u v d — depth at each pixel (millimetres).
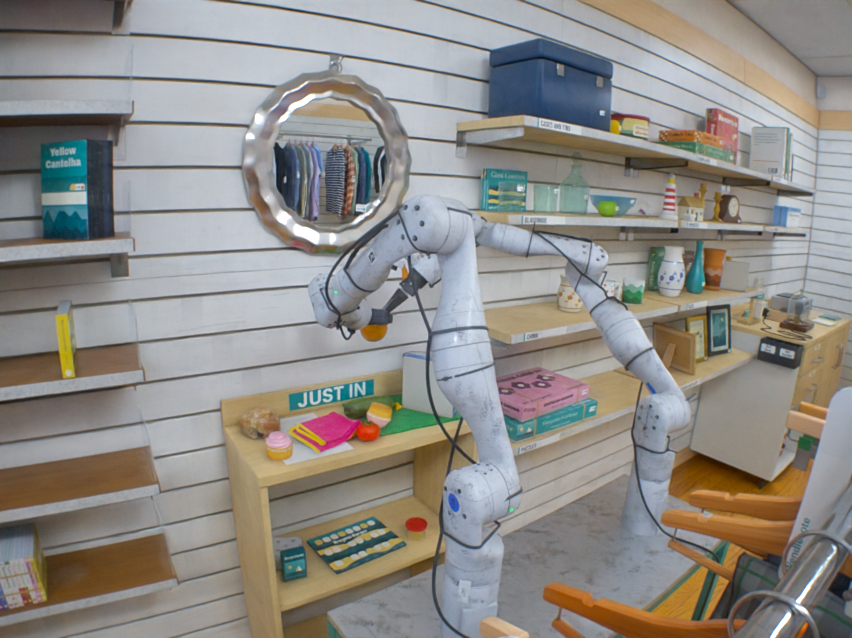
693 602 1783
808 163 3378
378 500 1664
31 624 1088
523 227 1784
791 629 201
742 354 2524
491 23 1544
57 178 901
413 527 1484
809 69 3221
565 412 1651
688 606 1764
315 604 1603
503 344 1503
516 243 1307
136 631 1264
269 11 1172
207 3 1086
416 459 1695
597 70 1489
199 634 1381
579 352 2097
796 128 3139
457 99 1532
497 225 1318
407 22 1386
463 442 1480
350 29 1299
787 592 220
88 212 902
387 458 1650
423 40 1426
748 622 209
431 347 814
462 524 756
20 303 993
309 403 1435
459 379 777
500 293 1783
